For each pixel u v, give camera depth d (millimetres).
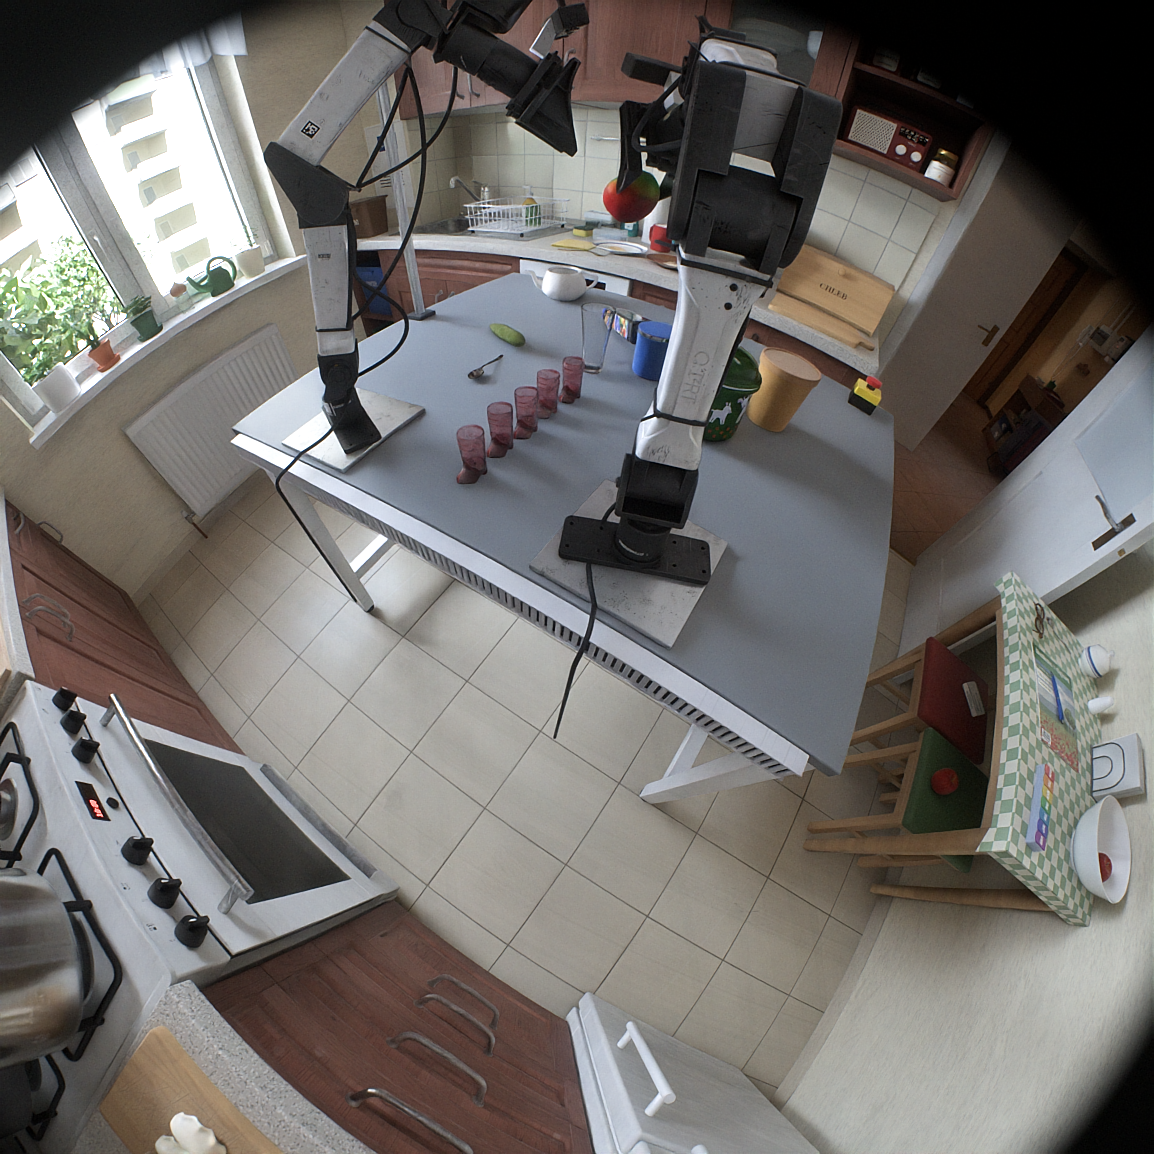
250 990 360
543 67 165
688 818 1159
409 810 1177
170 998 241
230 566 1555
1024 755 465
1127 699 406
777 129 99
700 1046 880
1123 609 459
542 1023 790
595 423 617
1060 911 361
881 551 522
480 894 1084
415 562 1525
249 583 1513
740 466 582
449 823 1163
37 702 382
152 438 1113
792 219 135
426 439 604
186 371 1116
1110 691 466
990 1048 357
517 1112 420
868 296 713
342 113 183
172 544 1527
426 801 1188
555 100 202
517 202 1169
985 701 814
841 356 742
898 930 853
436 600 1458
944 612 1150
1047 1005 300
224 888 461
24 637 441
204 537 1638
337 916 710
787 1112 695
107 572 1280
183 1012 237
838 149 413
